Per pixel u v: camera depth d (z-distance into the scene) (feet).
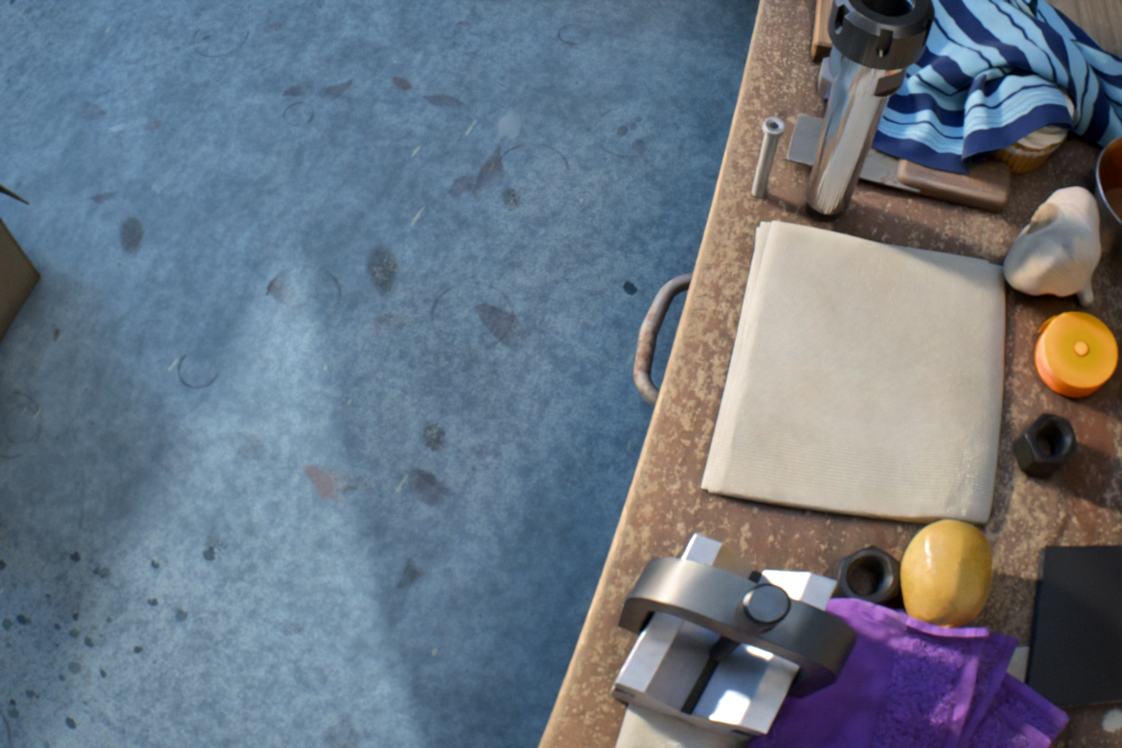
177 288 4.476
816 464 1.273
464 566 3.409
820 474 1.259
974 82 1.717
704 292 1.554
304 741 2.689
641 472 1.296
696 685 0.931
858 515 1.203
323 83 5.674
